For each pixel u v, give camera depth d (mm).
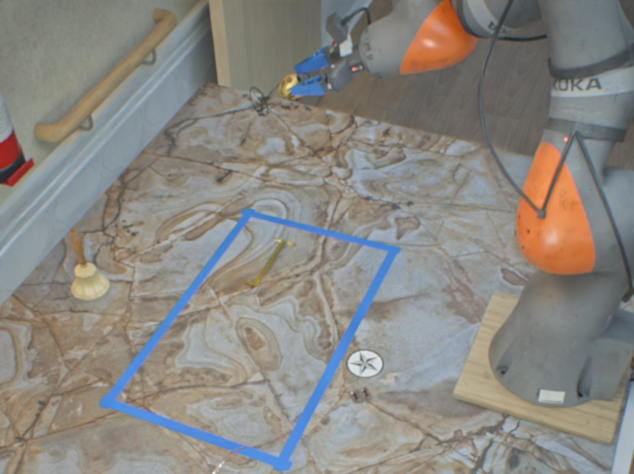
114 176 2530
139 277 1835
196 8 2693
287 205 1987
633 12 4294
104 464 1527
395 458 1532
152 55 2436
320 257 1872
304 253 1881
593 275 1428
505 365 1629
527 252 1358
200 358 1687
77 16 2151
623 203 1293
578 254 1320
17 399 1623
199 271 1846
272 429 1575
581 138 1248
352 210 1974
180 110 2238
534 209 1306
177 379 1653
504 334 1606
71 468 1522
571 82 1244
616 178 1309
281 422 1585
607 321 1481
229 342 1713
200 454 1540
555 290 1472
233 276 1836
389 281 1823
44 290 1812
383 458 1532
